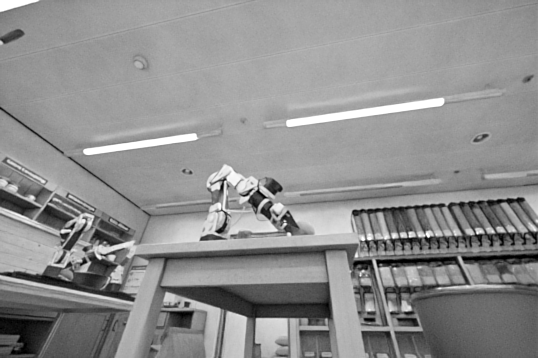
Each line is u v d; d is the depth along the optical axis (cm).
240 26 175.4
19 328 236.7
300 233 65.9
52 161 286.7
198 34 180.5
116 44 187.6
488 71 201.1
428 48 186.2
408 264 282.0
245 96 225.6
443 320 74.6
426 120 246.2
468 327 68.9
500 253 267.6
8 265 193.2
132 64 201.1
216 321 309.7
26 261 205.3
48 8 167.8
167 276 59.0
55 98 231.1
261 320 512.7
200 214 426.6
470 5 162.2
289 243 53.7
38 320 237.8
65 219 287.7
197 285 56.2
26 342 229.6
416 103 210.1
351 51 189.1
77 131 267.6
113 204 368.0
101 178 345.8
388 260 293.9
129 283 365.2
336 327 44.3
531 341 62.0
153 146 286.4
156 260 61.0
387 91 218.6
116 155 301.7
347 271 50.2
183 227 415.9
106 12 169.3
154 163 314.1
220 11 167.6
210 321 311.2
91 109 241.5
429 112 237.6
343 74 205.5
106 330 290.2
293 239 54.1
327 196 377.9
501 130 255.9
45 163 278.8
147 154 299.0
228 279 55.5
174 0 162.6
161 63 199.9
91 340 272.7
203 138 273.6
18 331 235.7
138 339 49.9
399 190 359.6
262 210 72.8
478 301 70.3
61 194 270.6
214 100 229.9
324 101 228.8
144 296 55.5
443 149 282.4
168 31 179.1
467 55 190.2
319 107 234.8
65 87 220.7
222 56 194.2
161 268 59.3
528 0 159.3
